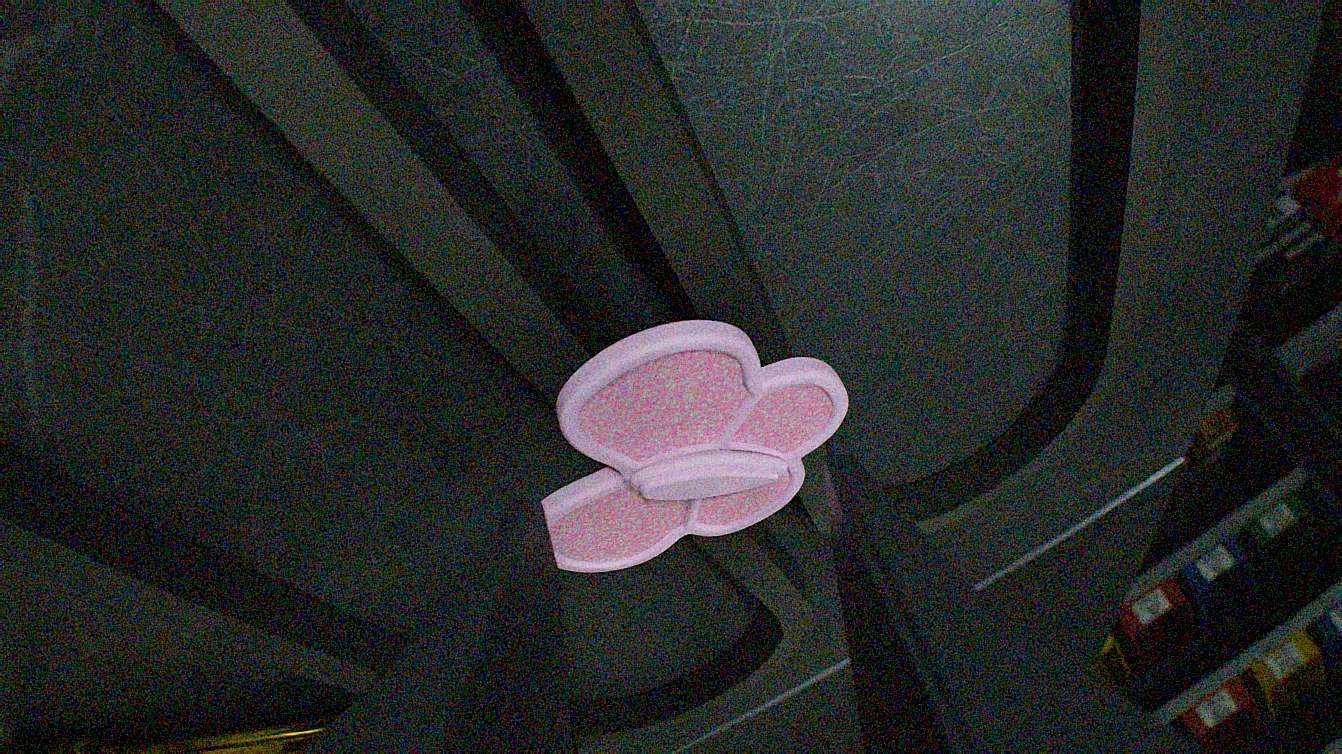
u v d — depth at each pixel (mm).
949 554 252
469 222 89
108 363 93
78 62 67
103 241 82
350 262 98
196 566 121
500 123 92
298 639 137
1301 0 125
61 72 67
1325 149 1378
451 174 87
